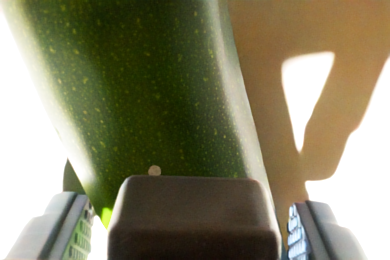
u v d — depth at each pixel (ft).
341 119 0.775
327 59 0.760
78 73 0.559
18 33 0.577
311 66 0.757
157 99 0.566
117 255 0.373
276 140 0.763
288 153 0.769
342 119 0.775
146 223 0.377
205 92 0.585
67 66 0.559
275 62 0.749
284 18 0.743
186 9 0.559
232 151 0.614
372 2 0.759
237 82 0.626
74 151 0.612
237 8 0.731
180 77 0.567
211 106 0.591
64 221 0.621
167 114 0.572
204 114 0.588
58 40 0.550
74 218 0.628
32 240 0.571
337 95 0.769
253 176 0.637
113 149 0.585
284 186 0.774
